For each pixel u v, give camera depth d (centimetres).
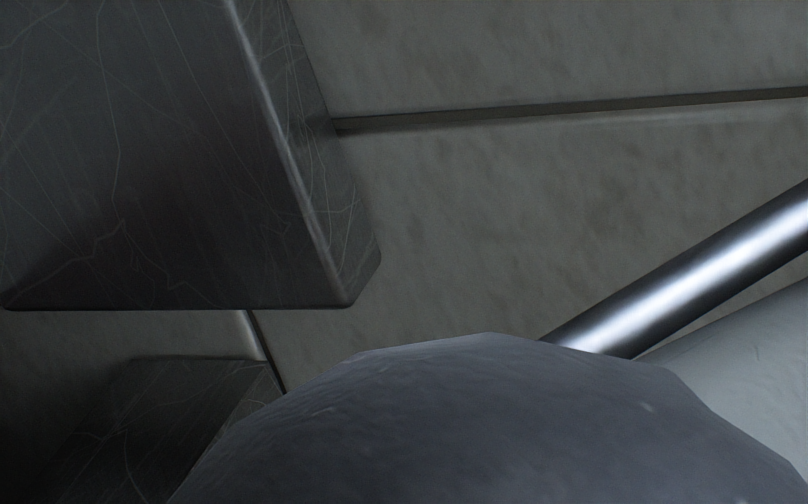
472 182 31.7
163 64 30.3
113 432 36.2
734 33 27.7
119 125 31.6
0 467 43.6
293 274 32.2
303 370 36.8
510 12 29.1
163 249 33.2
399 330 34.8
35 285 35.4
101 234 33.7
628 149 29.8
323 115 31.4
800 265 29.9
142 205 32.7
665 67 28.6
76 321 38.8
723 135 28.9
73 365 39.9
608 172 30.3
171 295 33.9
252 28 29.4
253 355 37.1
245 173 31.1
